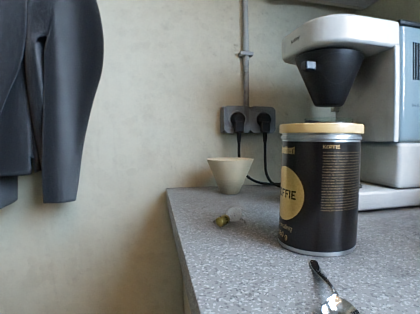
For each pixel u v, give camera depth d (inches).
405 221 17.46
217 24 31.90
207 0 31.43
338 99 21.22
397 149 20.11
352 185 12.49
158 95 31.40
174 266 33.43
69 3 26.34
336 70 20.19
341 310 8.11
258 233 16.18
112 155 31.03
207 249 13.87
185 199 25.59
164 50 31.07
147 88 31.11
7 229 29.47
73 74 27.73
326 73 20.49
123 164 31.34
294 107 34.53
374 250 13.03
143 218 32.27
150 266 32.89
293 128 12.84
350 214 12.57
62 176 25.27
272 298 9.32
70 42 26.90
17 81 23.42
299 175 12.86
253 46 32.91
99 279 31.89
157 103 31.46
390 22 18.88
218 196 26.87
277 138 34.44
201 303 9.10
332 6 34.39
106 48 29.88
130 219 32.00
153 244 32.74
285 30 33.48
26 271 30.23
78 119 28.73
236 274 11.17
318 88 21.37
